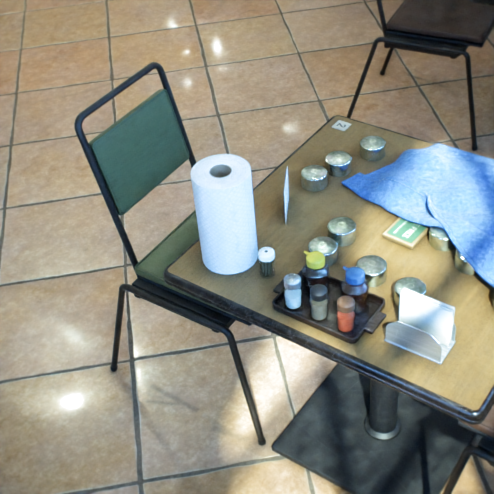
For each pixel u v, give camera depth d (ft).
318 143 7.178
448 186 6.413
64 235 10.254
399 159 6.846
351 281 5.436
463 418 5.000
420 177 6.534
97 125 12.116
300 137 11.520
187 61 13.384
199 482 7.471
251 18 14.385
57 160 11.503
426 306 5.232
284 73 12.881
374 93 12.256
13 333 9.042
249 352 8.601
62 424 8.066
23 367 8.659
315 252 5.616
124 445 7.830
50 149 11.722
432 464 7.352
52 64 13.620
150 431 7.932
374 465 7.385
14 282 9.674
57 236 10.249
